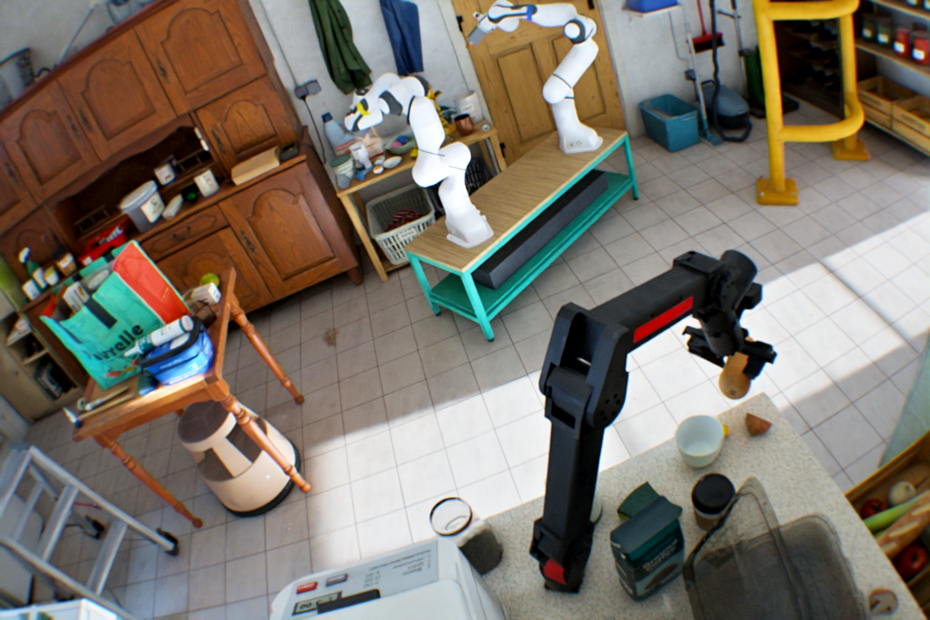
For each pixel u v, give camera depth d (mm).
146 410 1701
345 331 2938
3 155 2259
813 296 2120
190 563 2029
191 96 2454
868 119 2758
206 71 2409
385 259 3264
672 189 3020
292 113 2908
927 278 1932
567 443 640
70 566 2144
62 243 2704
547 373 636
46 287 2693
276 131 2739
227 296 2052
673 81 3422
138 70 2295
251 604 1816
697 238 2643
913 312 1845
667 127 3202
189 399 1787
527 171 2757
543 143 2947
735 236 2565
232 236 2816
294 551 1970
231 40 2369
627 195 3104
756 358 795
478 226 2388
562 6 2367
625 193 3125
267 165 2646
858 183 2554
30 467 1809
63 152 2385
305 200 2827
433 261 2433
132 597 1936
